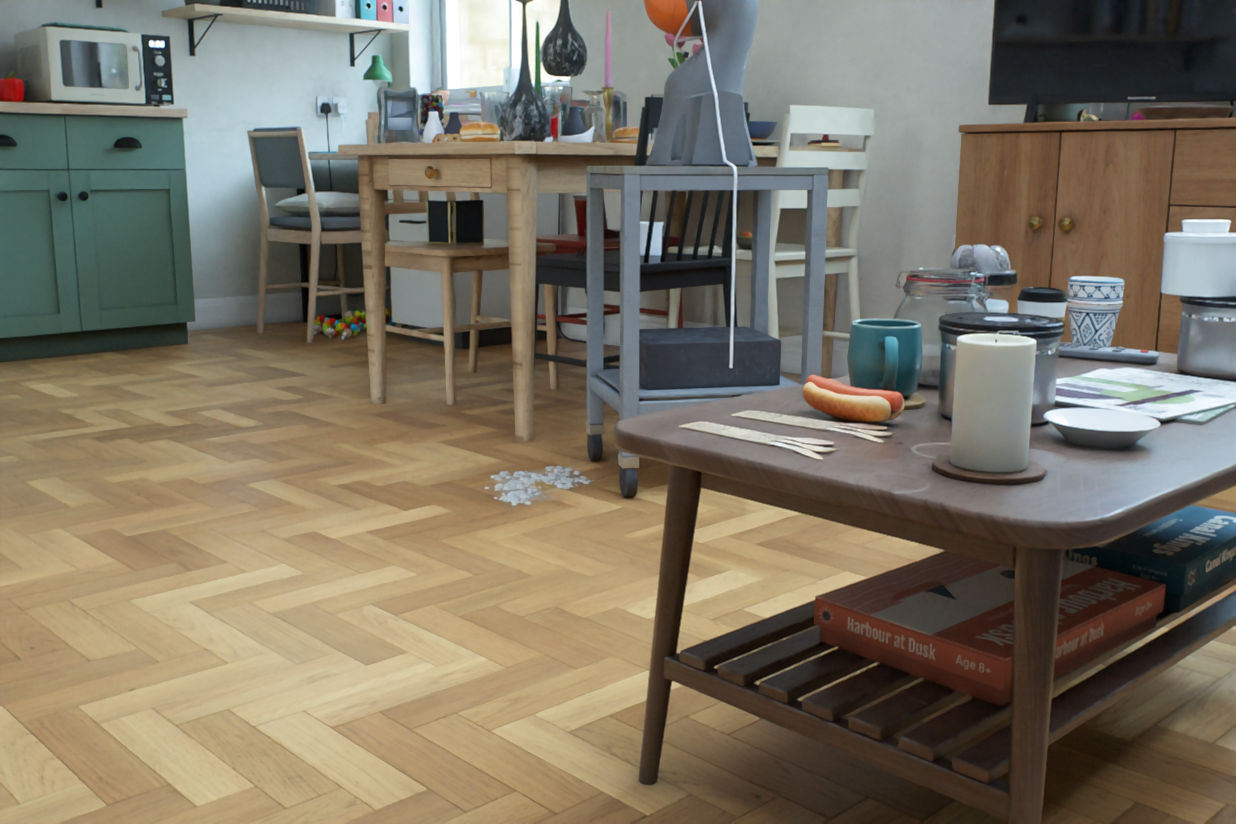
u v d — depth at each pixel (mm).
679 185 2517
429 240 3806
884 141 3850
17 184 4291
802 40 4026
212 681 1685
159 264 4684
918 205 3792
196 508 2532
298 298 5560
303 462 2926
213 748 1492
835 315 4073
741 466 1175
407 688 1665
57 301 4447
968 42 3600
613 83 4686
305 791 1390
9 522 2429
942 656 1256
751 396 1491
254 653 1782
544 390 3876
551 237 4163
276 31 5318
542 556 2229
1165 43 2970
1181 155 2774
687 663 1351
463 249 3578
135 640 1829
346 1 5241
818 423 1319
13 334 4353
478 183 3155
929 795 1386
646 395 2603
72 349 4558
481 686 1672
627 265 2523
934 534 1128
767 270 2950
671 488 1344
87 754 1475
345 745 1501
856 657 1340
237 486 2706
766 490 1269
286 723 1559
